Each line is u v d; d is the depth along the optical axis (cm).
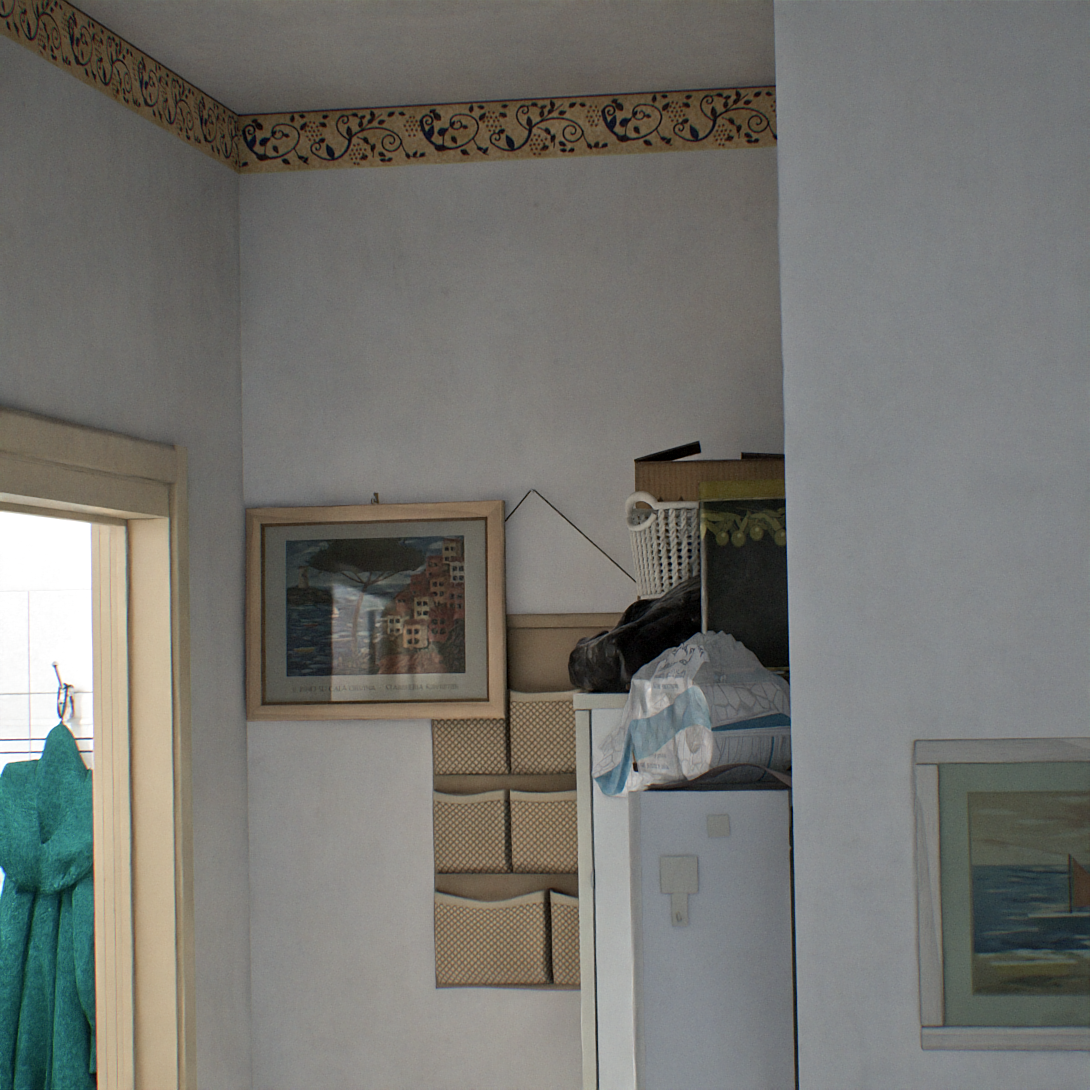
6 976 528.4
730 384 431.5
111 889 401.7
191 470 417.5
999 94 237.1
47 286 358.3
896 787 236.4
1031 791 234.0
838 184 239.2
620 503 433.8
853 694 237.4
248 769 442.6
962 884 234.7
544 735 431.2
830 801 237.4
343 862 439.4
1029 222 236.3
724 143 433.0
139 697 402.0
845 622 237.7
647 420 433.5
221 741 429.0
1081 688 234.1
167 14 378.4
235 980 432.8
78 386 369.0
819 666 238.0
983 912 234.3
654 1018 288.9
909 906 235.9
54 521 546.7
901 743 236.5
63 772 534.9
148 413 397.9
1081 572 234.4
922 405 237.3
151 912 400.5
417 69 417.0
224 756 430.3
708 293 432.6
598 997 361.0
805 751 237.9
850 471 238.1
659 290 434.0
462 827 432.6
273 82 424.2
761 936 287.2
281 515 441.3
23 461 344.9
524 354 437.3
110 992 401.1
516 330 437.7
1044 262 235.9
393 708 435.1
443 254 440.2
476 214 439.5
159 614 401.9
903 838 236.2
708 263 432.8
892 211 238.3
